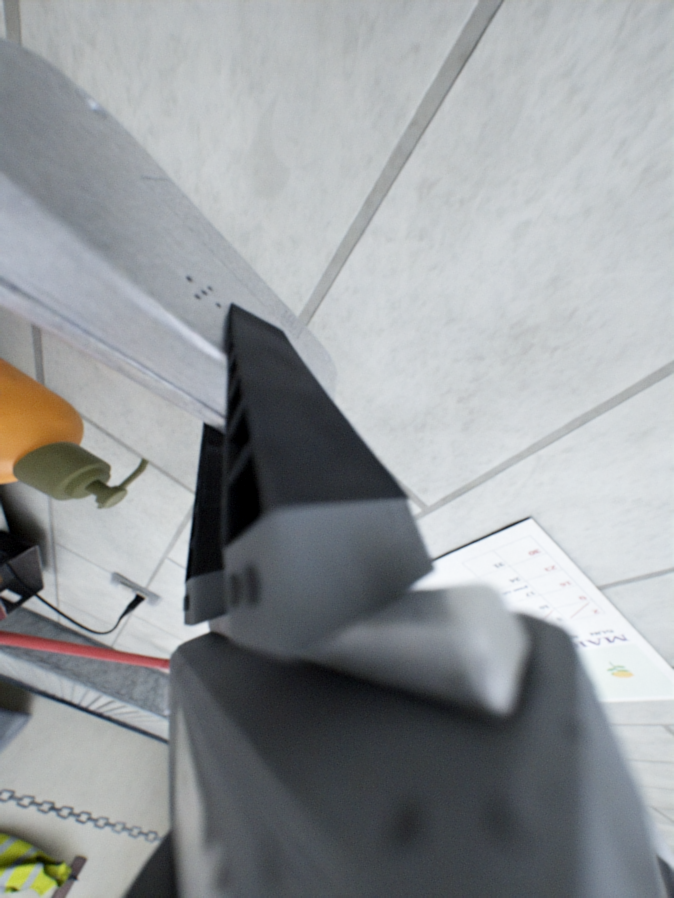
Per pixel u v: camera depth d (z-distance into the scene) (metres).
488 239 0.117
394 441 0.186
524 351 0.139
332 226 0.126
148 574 0.420
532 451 0.169
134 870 1.867
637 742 0.392
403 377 0.159
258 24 0.097
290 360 0.056
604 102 0.091
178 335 0.051
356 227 0.124
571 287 0.120
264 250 0.137
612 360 0.133
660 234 0.106
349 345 0.155
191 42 0.103
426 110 0.100
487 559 0.231
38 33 0.110
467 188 0.110
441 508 0.212
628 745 0.405
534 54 0.089
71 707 1.921
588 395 0.144
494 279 0.124
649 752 0.404
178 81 0.110
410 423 0.176
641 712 0.336
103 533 0.369
